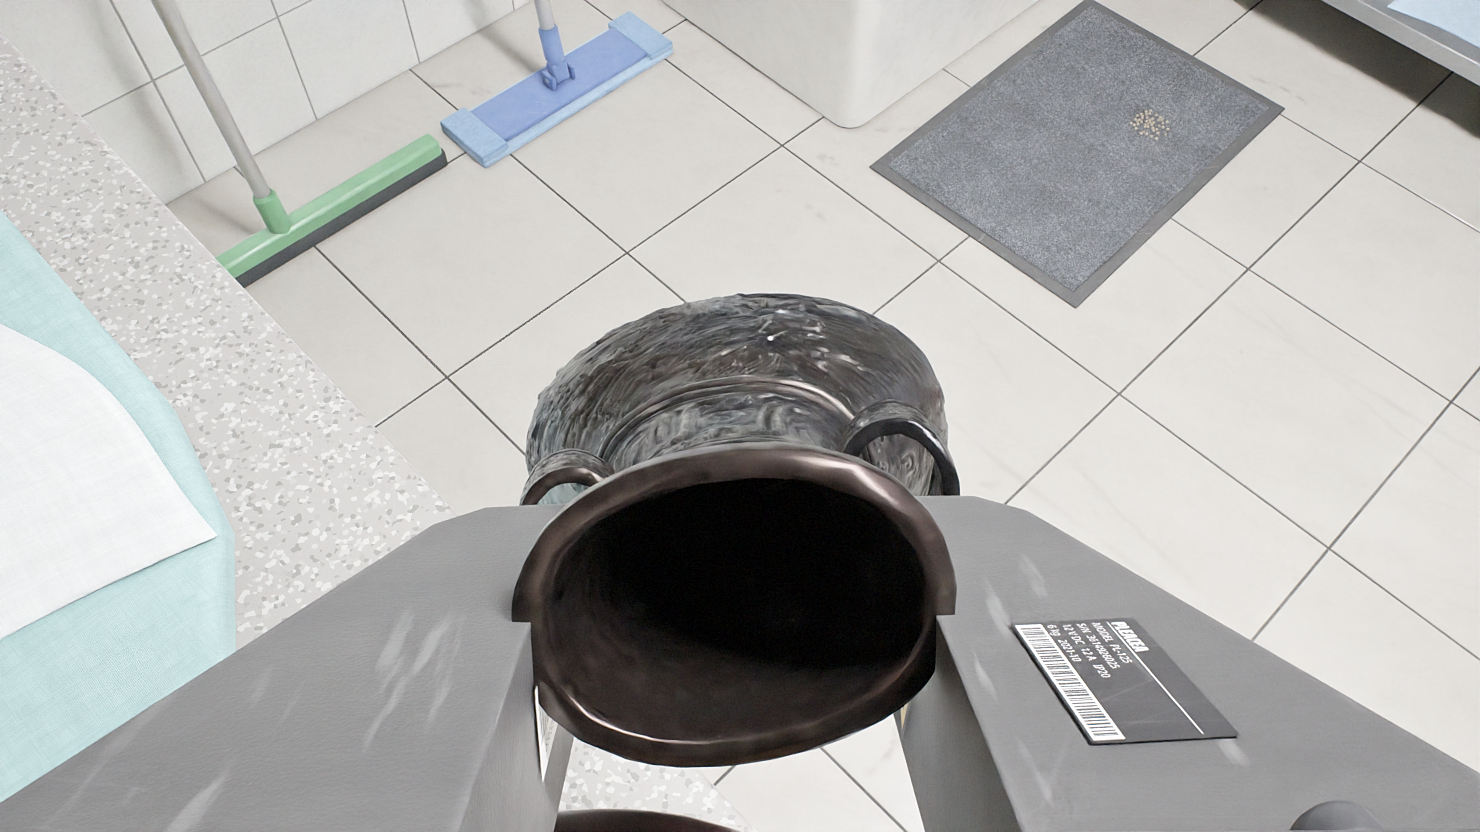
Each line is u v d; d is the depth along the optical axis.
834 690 0.112
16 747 0.323
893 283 1.692
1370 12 1.845
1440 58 1.808
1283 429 1.571
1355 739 0.085
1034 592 0.110
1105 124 1.873
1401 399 1.603
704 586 0.144
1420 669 1.391
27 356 0.392
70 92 1.521
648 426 0.162
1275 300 1.692
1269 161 1.845
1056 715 0.089
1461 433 1.575
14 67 0.581
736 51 1.940
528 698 0.103
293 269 1.678
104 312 0.501
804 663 0.118
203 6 1.578
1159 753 0.084
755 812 1.282
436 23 1.888
